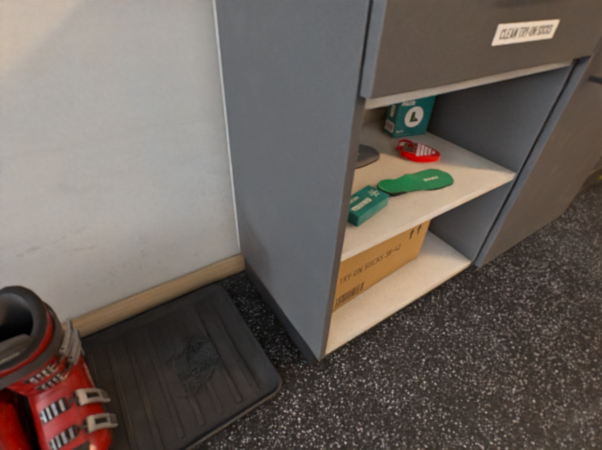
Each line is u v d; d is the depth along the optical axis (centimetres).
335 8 35.5
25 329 64.1
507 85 73.8
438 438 70.9
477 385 80.1
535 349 88.1
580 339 90.8
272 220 70.3
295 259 66.5
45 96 56.5
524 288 104.8
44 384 58.4
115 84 61.2
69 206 68.6
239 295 99.6
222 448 68.3
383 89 36.3
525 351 87.5
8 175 59.8
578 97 67.9
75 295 80.7
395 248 83.8
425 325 93.1
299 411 74.5
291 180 57.1
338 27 36.0
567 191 105.3
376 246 76.8
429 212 64.7
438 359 85.2
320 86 42.1
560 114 68.0
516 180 80.0
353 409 75.1
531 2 42.1
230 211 93.2
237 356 83.4
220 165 83.3
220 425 70.8
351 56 35.8
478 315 96.2
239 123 68.7
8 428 59.9
